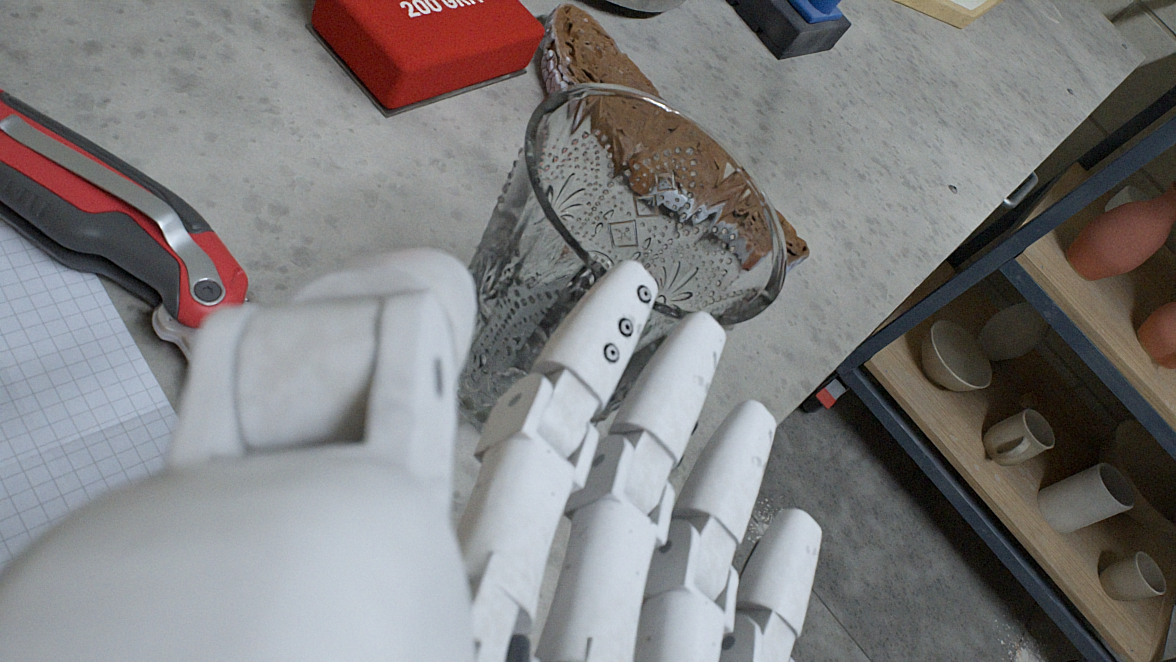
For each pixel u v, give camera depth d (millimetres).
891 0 701
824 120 518
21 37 272
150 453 221
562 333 138
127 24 296
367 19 318
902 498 1681
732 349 358
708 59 488
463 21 346
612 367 137
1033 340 1667
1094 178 1187
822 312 405
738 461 154
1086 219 1500
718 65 490
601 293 143
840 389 1609
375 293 62
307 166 300
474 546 104
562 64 390
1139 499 1571
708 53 493
